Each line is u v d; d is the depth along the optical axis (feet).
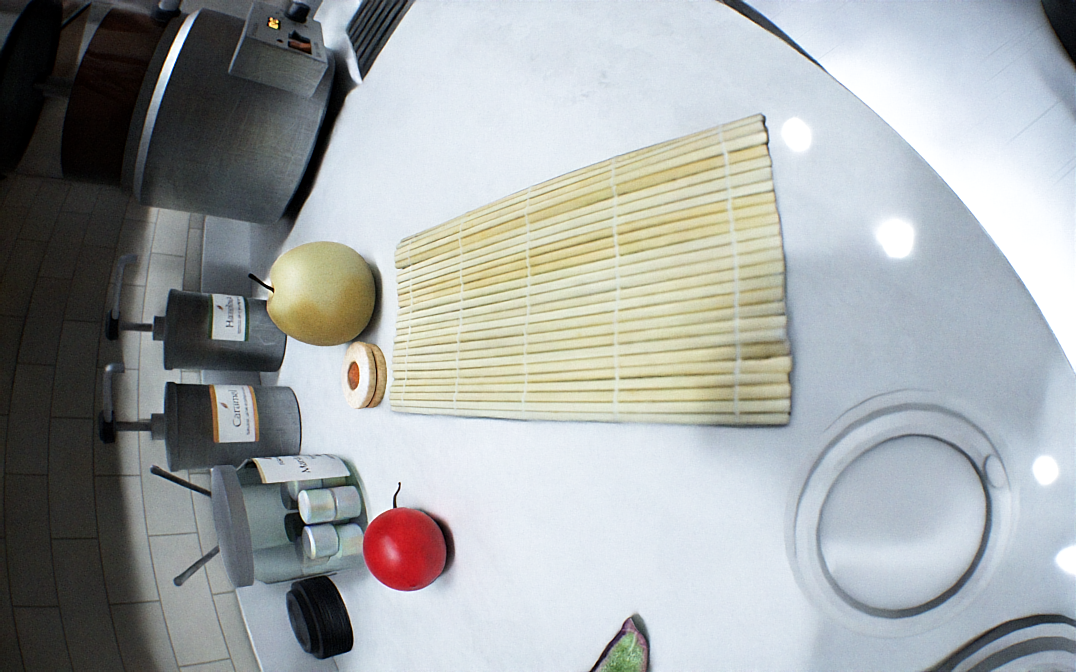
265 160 1.327
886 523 0.357
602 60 0.671
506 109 0.820
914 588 0.322
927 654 0.314
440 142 0.961
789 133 0.476
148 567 1.072
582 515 0.661
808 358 0.465
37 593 0.666
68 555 0.844
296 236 1.604
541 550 0.709
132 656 0.830
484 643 0.793
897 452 0.359
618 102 0.649
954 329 0.349
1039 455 0.266
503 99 0.829
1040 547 0.245
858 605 0.356
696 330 0.524
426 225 0.968
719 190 0.507
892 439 0.364
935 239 0.362
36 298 1.127
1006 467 0.277
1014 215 0.466
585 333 0.639
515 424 0.760
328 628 1.143
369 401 1.021
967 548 0.290
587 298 0.643
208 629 1.106
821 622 0.415
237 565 0.794
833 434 0.414
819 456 0.419
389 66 1.207
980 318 0.327
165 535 1.192
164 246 1.827
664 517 0.573
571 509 0.675
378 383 1.021
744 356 0.490
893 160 0.390
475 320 0.804
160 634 0.960
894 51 0.588
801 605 0.436
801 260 0.472
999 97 0.448
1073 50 0.272
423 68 1.059
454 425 0.866
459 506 0.849
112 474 1.143
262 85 1.186
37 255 1.185
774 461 0.484
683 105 0.575
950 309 0.352
